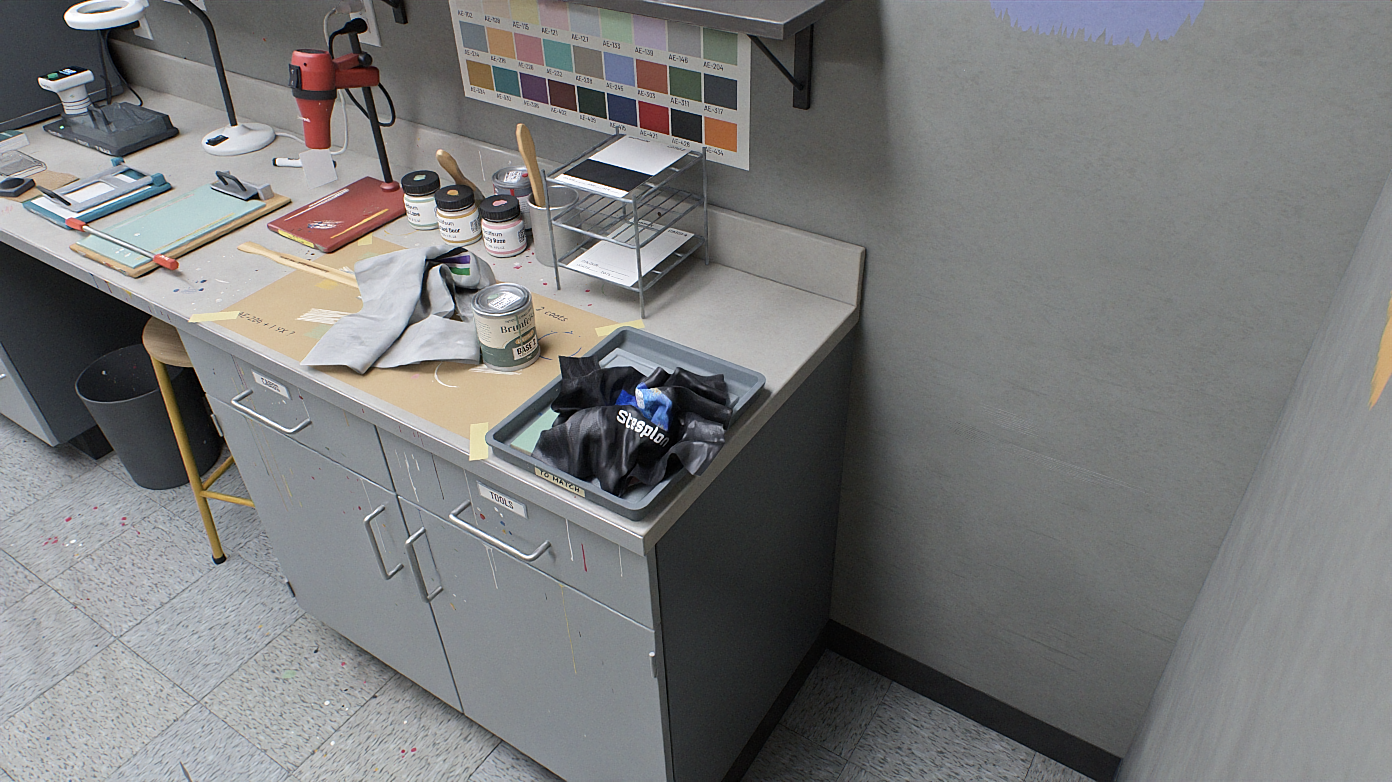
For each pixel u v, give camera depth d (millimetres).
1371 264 895
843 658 2046
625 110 1577
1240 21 1032
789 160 1451
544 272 1613
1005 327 1397
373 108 1746
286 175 1945
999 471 1547
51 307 2389
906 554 1774
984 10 1174
